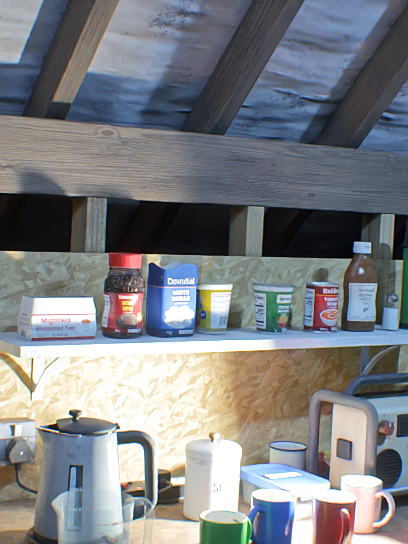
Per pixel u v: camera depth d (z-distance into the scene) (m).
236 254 2.381
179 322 2.088
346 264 2.492
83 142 2.116
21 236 2.579
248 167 2.336
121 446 2.200
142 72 2.265
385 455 2.116
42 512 1.752
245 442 2.371
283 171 2.388
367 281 2.353
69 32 2.040
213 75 2.338
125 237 2.695
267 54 2.212
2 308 2.037
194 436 2.296
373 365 2.524
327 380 2.486
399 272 2.585
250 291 2.348
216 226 2.822
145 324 2.210
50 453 1.753
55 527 1.731
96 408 2.162
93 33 2.003
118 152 2.160
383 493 1.939
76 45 2.015
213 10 2.193
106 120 2.347
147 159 2.198
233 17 2.233
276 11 2.132
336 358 2.496
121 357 2.185
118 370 2.183
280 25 2.155
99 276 2.144
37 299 1.926
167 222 2.569
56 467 1.741
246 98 2.454
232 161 2.312
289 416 2.433
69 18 2.042
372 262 2.535
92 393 2.155
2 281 2.033
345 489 1.961
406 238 2.457
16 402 2.066
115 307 2.021
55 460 1.743
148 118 2.394
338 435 2.167
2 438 2.011
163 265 2.223
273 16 2.141
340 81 2.520
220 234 2.861
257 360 2.372
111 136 2.149
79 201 2.164
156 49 2.224
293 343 2.173
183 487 2.117
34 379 2.080
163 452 2.256
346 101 2.559
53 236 2.618
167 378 2.249
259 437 2.391
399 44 2.396
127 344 1.964
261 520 1.813
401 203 2.588
